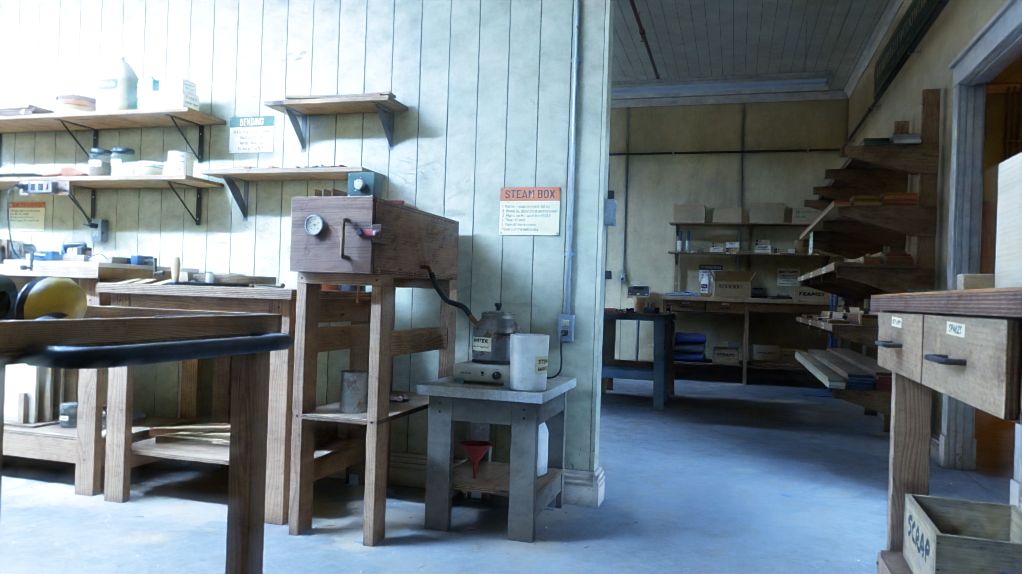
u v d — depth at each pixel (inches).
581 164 122.38
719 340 339.28
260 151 139.55
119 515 107.69
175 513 109.50
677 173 345.38
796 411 236.17
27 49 156.01
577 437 122.08
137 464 119.04
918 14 196.38
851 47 270.27
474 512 115.13
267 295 104.84
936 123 171.40
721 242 339.49
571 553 98.24
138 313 54.17
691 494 130.33
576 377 122.23
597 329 121.29
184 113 133.58
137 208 147.57
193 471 134.45
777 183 332.93
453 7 129.05
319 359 135.69
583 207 122.21
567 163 123.08
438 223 117.05
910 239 201.13
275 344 44.73
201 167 143.40
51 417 128.80
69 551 92.74
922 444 76.41
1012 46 133.55
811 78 239.09
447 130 129.13
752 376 334.13
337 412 103.30
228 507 49.75
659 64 297.24
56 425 128.05
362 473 128.72
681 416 217.90
